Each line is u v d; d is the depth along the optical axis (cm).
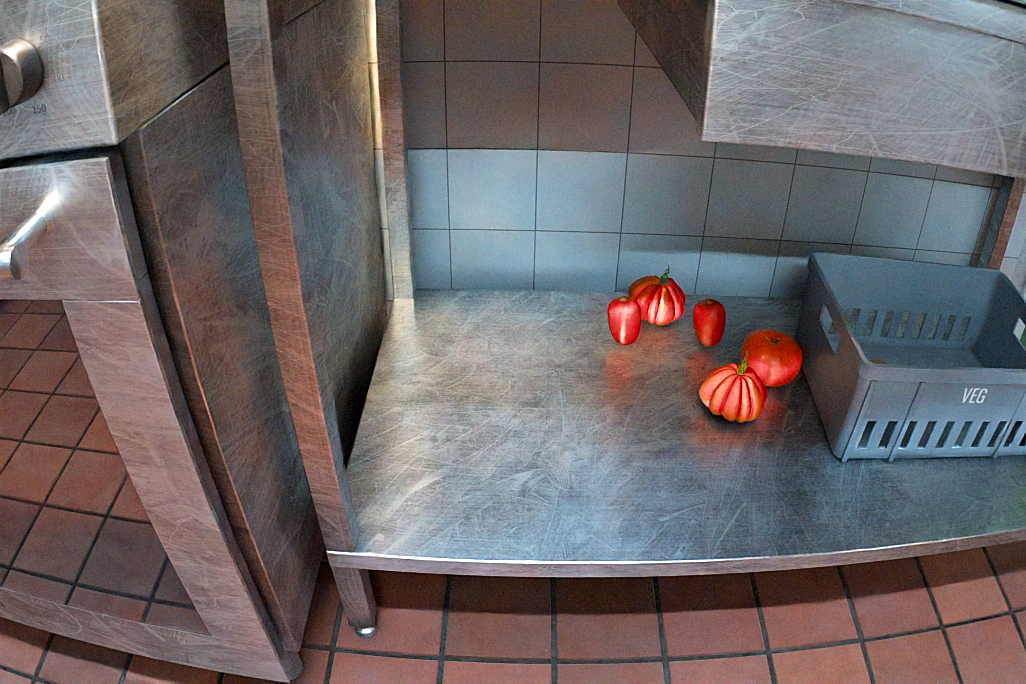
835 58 45.8
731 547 81.9
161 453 51.0
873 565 101.0
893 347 115.0
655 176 120.0
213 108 52.4
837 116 48.3
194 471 52.0
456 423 100.3
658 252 128.2
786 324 121.4
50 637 85.2
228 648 67.9
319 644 91.0
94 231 40.2
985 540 80.8
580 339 117.1
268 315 68.6
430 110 114.4
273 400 70.3
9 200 38.8
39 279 42.3
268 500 68.1
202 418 54.7
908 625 90.7
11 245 35.1
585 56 108.8
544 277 131.7
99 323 44.2
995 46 43.7
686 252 128.0
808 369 107.4
